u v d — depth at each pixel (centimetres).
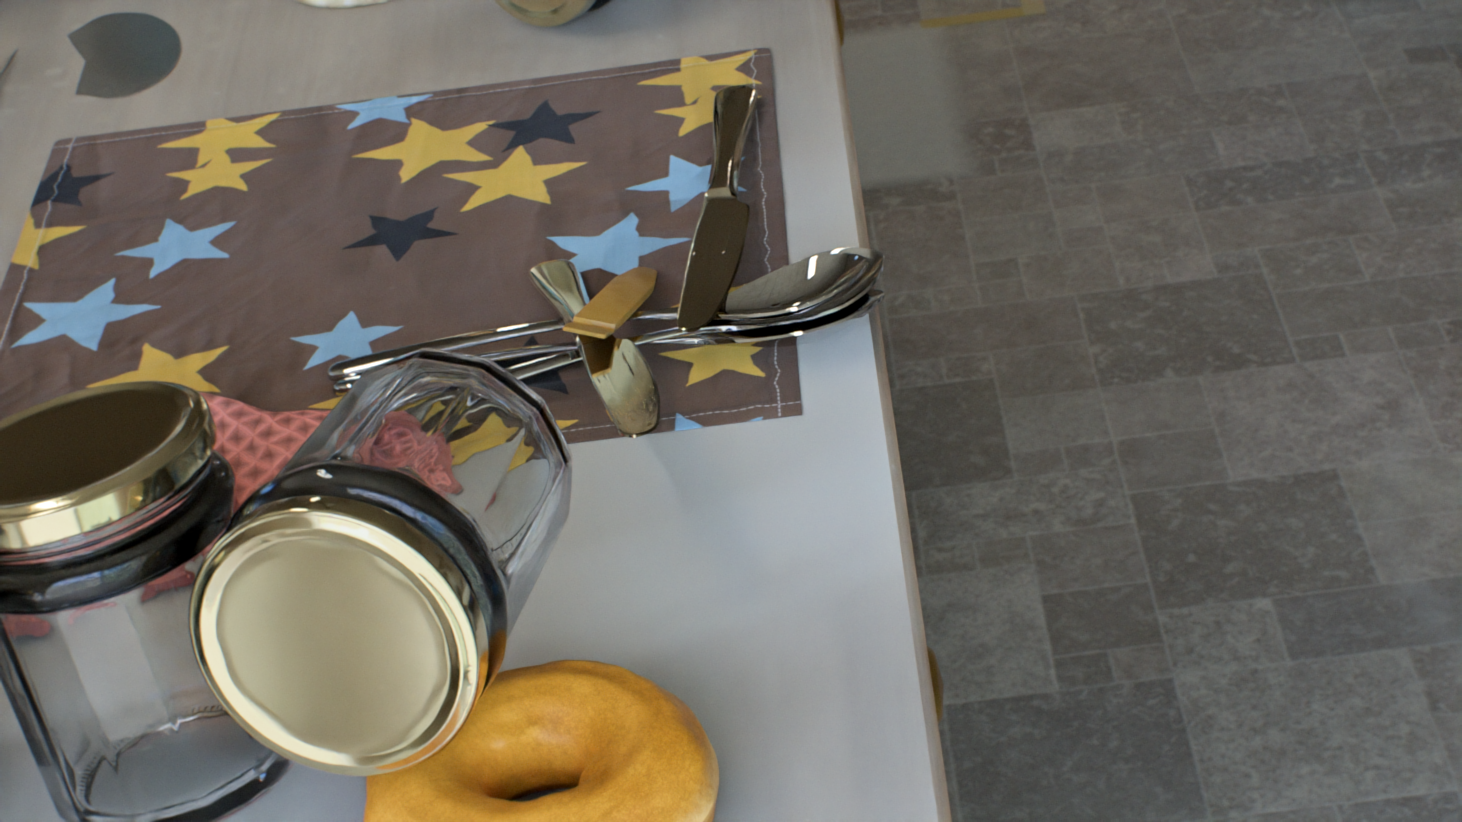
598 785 87.0
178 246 127.9
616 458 109.2
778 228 122.4
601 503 106.7
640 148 130.2
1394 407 267.7
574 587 102.5
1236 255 294.4
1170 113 322.1
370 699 87.0
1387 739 228.7
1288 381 273.6
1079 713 236.1
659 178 127.6
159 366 119.1
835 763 92.6
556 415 112.1
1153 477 263.0
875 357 113.0
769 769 92.7
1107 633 244.5
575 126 132.9
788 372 112.7
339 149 133.9
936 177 316.3
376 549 84.6
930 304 293.7
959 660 243.9
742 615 99.8
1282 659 238.7
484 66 139.9
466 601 85.3
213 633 87.2
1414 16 334.8
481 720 90.7
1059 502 261.6
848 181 125.4
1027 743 233.7
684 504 106.0
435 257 124.0
